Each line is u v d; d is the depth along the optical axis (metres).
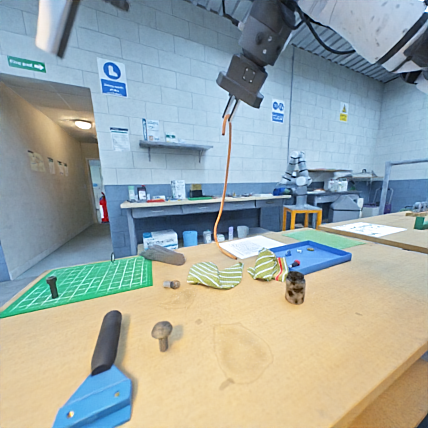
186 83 2.448
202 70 2.506
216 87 2.627
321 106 3.557
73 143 4.480
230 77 0.376
